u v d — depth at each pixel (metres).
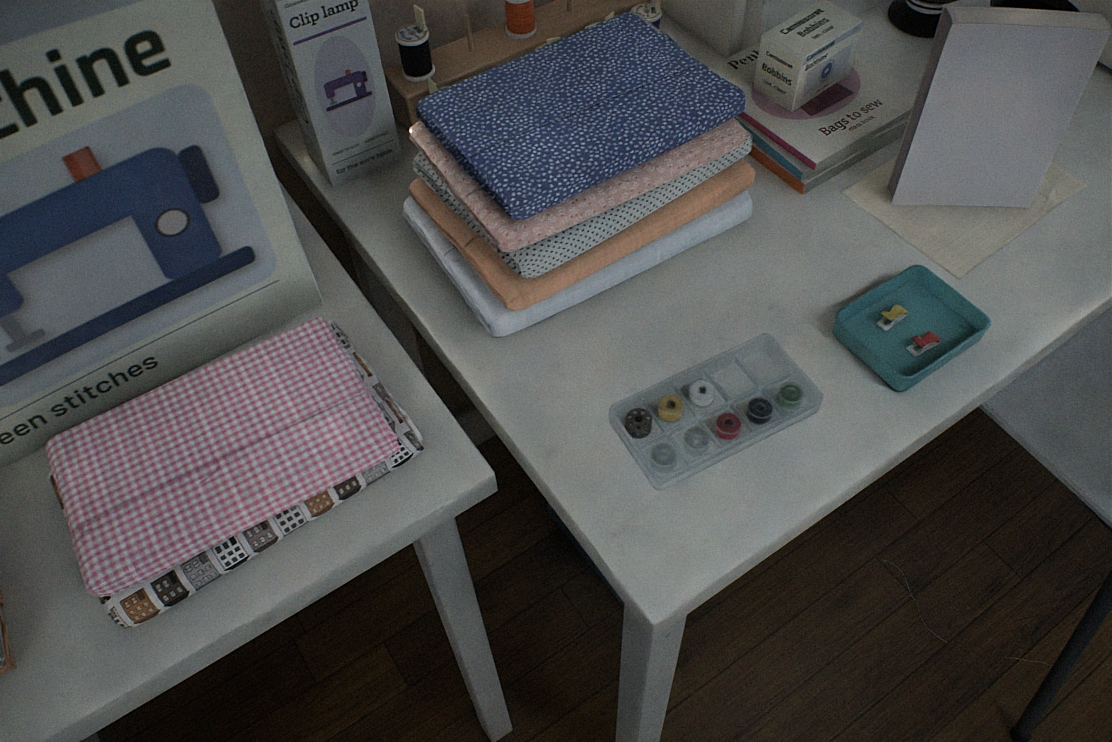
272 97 0.893
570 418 0.689
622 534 0.630
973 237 0.792
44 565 0.627
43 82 0.508
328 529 0.638
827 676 1.298
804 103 0.855
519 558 1.421
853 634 1.334
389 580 1.405
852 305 0.722
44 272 0.589
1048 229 0.797
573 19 0.922
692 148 0.706
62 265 0.594
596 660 1.321
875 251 0.785
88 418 0.694
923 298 0.747
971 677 1.289
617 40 0.753
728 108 0.704
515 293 0.692
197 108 0.579
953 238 0.792
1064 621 1.333
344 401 0.640
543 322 0.747
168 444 0.622
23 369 0.628
